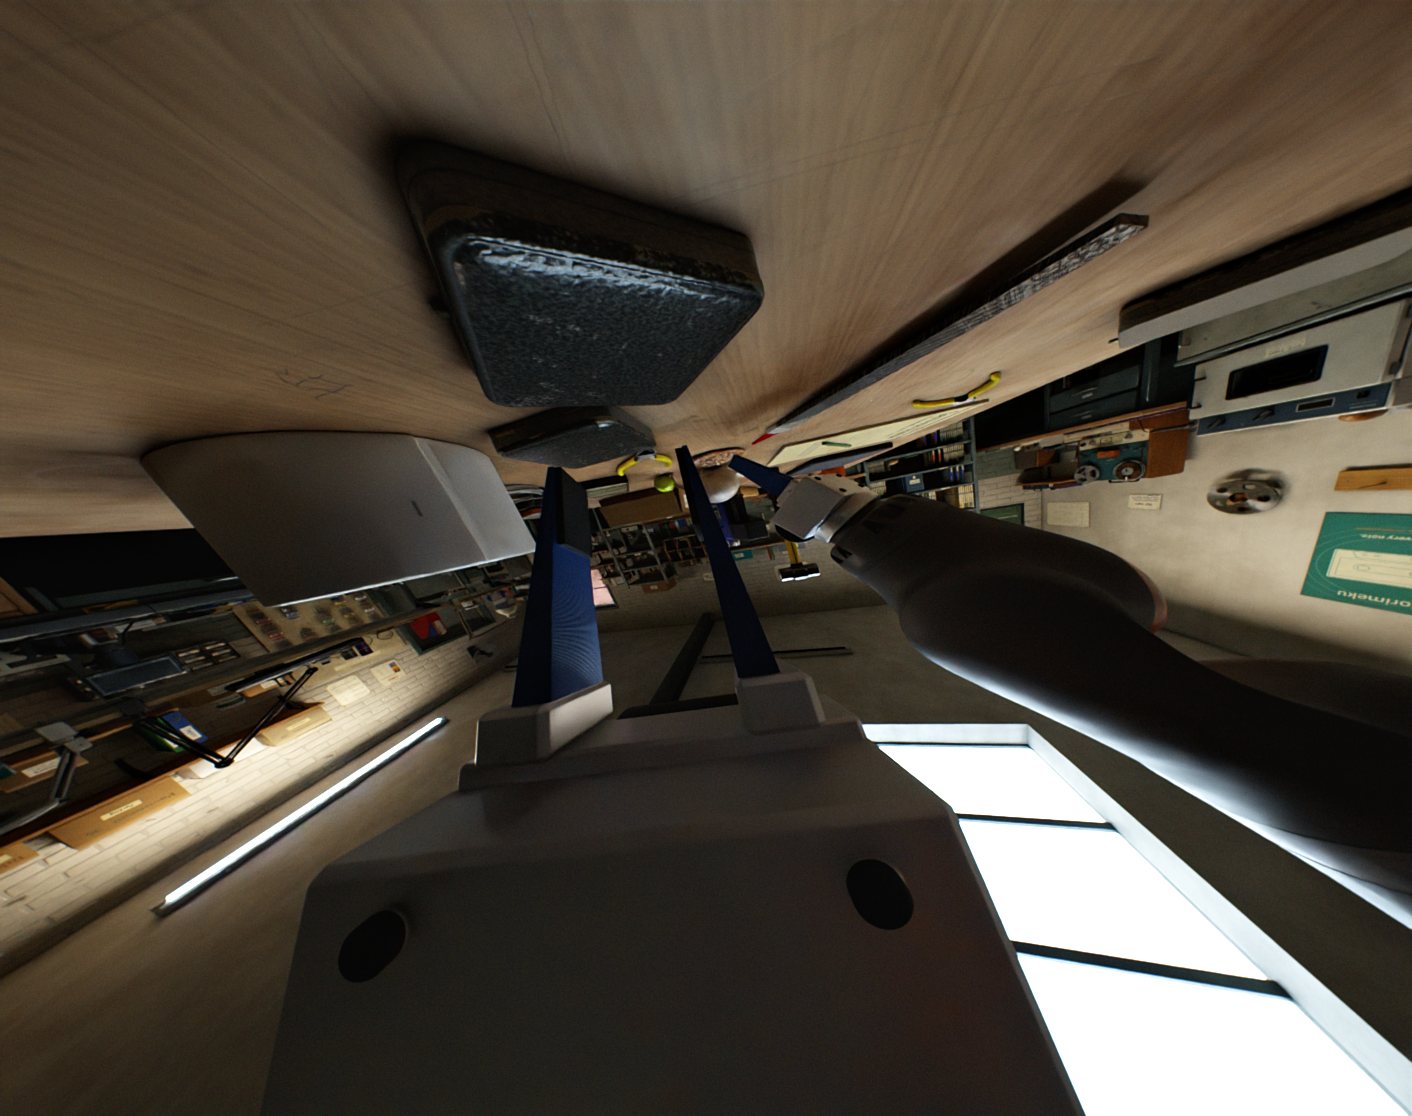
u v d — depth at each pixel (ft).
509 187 0.203
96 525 0.699
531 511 1.584
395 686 10.214
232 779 7.095
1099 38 0.200
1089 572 0.531
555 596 0.224
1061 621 0.485
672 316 0.313
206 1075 3.370
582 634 0.250
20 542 3.438
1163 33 0.205
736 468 1.044
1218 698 0.431
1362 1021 2.415
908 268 0.389
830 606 12.613
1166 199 0.361
